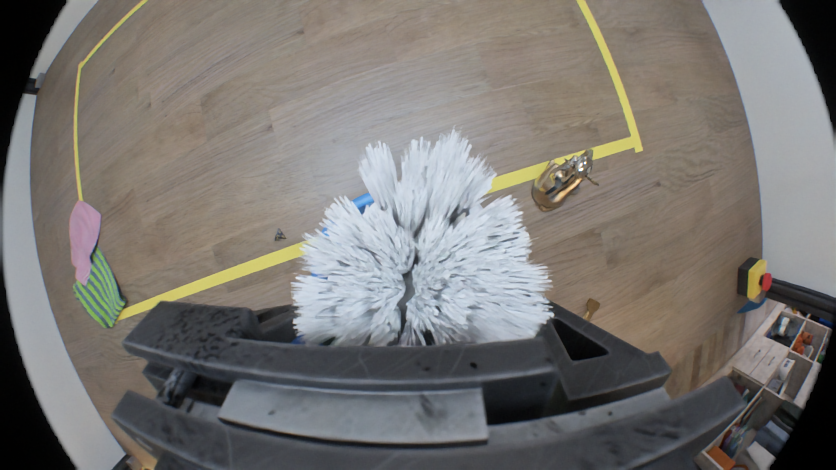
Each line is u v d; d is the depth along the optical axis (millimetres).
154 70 327
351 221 77
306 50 341
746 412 914
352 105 353
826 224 185
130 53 316
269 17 332
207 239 362
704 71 363
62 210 335
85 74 306
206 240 362
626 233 386
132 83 325
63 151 321
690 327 415
